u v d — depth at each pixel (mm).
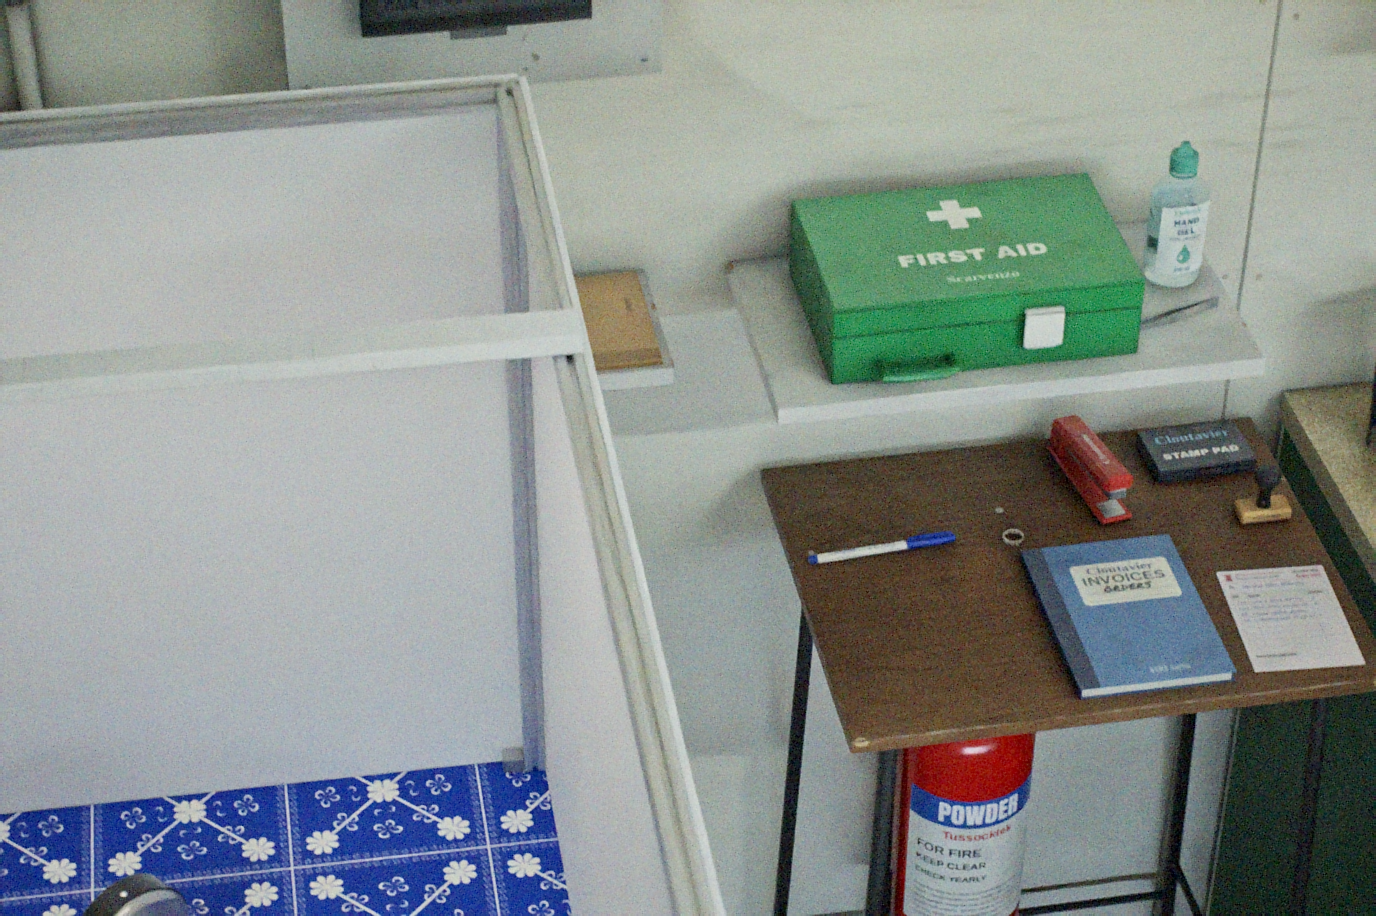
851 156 2856
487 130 2455
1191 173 2799
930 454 3067
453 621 2768
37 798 2819
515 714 2850
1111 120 2883
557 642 2588
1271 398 3131
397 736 2844
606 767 2245
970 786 3162
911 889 3288
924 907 3289
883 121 2838
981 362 2750
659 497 3067
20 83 2633
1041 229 2792
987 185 2854
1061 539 2956
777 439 3048
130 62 2661
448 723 2844
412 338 2103
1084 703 2762
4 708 2746
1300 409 3097
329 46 2600
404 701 2818
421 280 2534
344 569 2710
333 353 2088
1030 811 3445
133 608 2699
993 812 3191
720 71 2773
